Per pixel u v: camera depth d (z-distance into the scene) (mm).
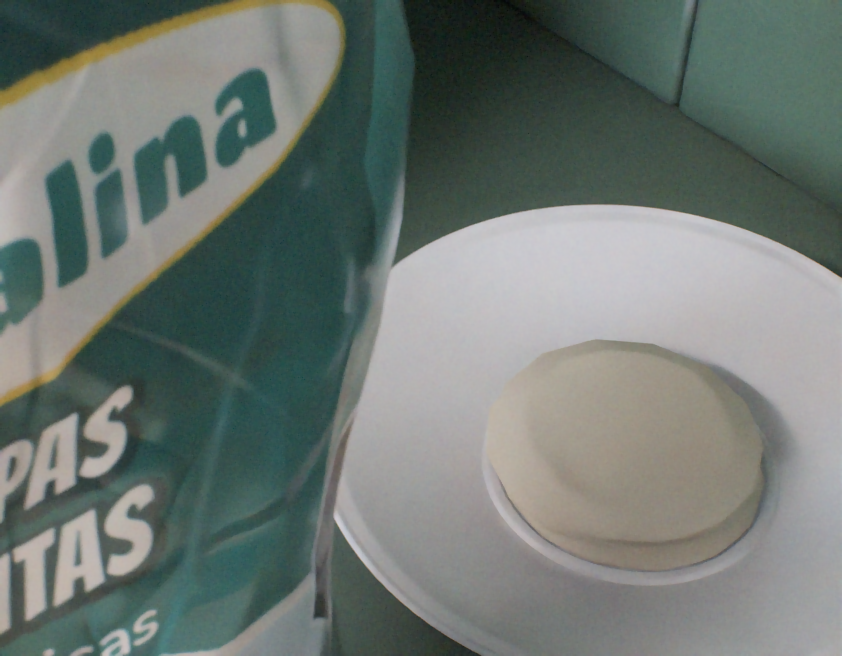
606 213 556
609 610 479
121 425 280
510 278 544
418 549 480
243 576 310
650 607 481
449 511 495
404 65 309
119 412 278
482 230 548
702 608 481
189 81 266
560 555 492
